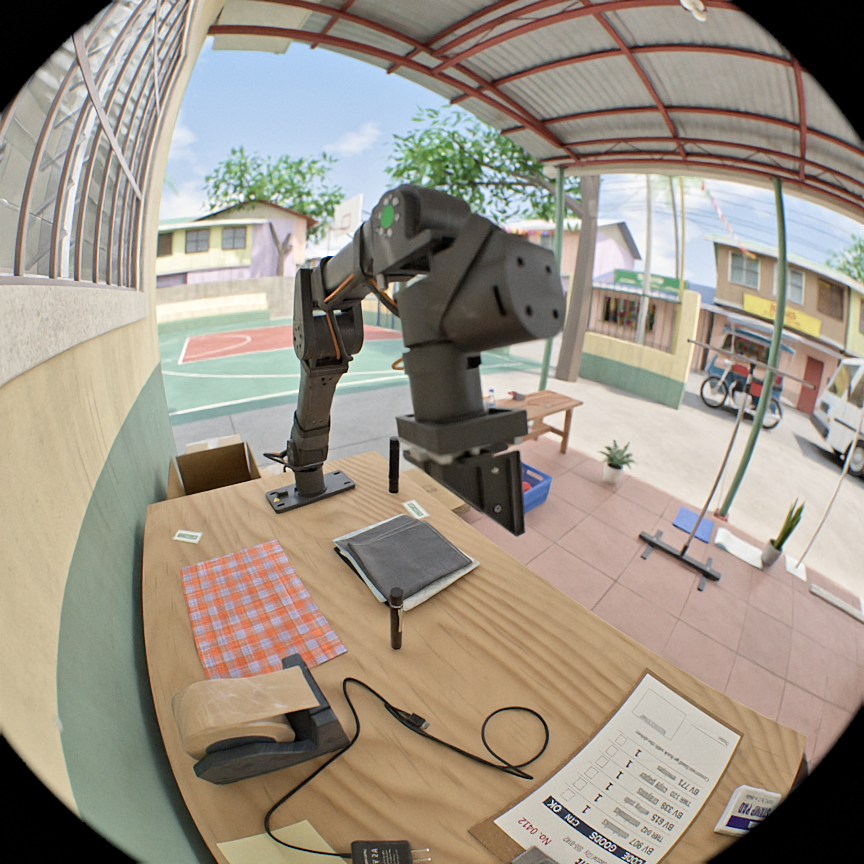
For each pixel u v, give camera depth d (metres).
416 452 0.241
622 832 0.082
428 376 0.235
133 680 0.214
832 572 0.790
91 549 0.265
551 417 3.416
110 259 0.455
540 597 0.447
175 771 0.127
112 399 0.489
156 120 0.495
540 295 0.174
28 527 0.134
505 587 0.470
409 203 0.198
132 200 0.546
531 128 1.842
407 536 0.553
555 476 2.260
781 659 0.547
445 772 0.204
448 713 0.277
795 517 1.030
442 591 0.462
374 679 0.316
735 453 2.729
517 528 0.262
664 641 0.930
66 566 0.186
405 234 0.203
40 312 0.168
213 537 0.507
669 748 0.167
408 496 0.697
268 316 13.293
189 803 0.096
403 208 0.198
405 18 0.860
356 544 0.519
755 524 1.534
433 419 0.240
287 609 0.398
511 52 1.084
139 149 0.511
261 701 0.184
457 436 0.212
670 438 3.055
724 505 1.661
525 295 0.166
